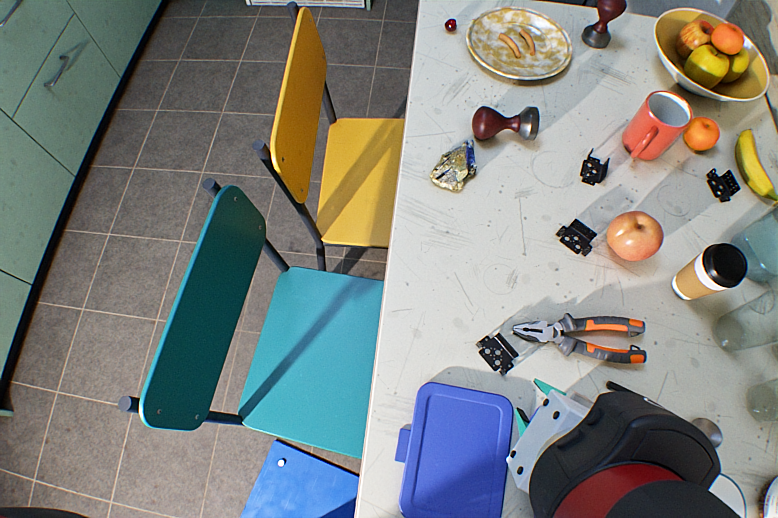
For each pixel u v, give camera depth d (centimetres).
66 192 149.9
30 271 137.1
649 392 58.4
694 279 57.4
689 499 15.6
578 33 83.5
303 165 82.3
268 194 158.5
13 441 129.8
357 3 190.1
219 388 134.2
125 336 141.5
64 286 149.0
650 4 128.6
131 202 160.2
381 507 55.0
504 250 67.1
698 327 61.3
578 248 66.7
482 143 74.3
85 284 148.9
